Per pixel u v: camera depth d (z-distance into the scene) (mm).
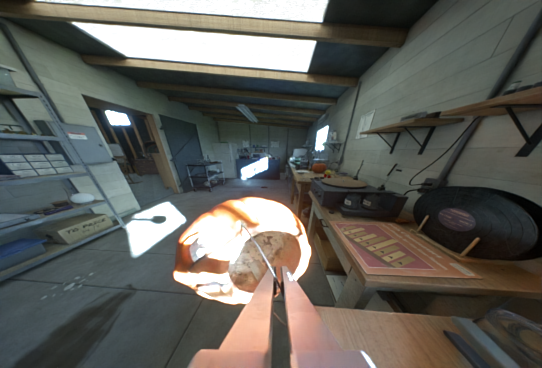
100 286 980
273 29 904
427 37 744
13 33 1140
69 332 729
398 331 286
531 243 314
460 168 578
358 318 308
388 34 877
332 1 752
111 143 4775
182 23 922
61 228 1265
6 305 853
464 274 382
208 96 2446
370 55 1112
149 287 974
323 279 1047
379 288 465
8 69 977
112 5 925
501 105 371
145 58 1498
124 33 1168
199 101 2646
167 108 2659
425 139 725
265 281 92
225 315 812
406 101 854
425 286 360
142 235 1568
